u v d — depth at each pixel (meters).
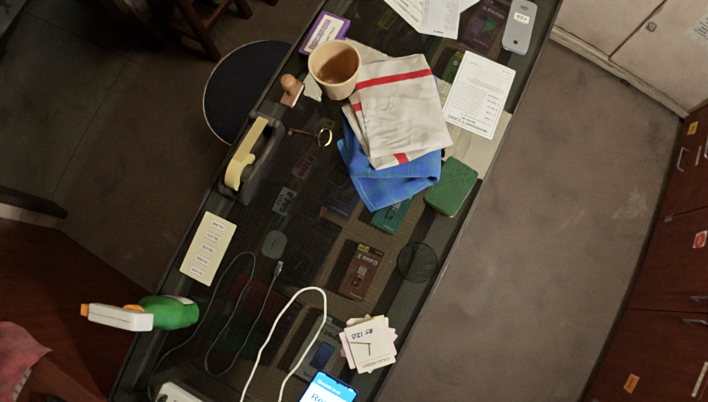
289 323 0.756
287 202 0.789
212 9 1.872
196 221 0.783
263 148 0.782
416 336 1.653
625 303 1.671
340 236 0.780
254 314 0.758
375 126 0.774
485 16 0.852
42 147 1.768
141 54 1.838
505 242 1.711
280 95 0.822
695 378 1.014
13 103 1.806
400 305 0.762
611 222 1.725
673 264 1.397
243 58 1.357
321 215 0.786
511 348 1.645
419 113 0.780
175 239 1.706
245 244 0.777
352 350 0.712
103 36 1.857
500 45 0.842
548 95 1.811
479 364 1.635
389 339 0.723
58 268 1.254
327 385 0.729
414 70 0.812
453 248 0.778
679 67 1.506
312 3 1.875
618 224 1.724
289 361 0.745
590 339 1.648
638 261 1.699
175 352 0.745
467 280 1.687
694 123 1.616
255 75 1.334
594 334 1.651
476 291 1.681
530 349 1.644
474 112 0.818
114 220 1.716
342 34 0.825
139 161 1.757
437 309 1.669
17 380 0.664
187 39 1.848
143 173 1.748
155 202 1.729
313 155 0.803
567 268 1.695
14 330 0.721
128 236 1.706
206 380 0.737
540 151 1.771
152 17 1.676
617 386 1.373
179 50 1.839
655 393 1.151
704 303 1.131
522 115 1.795
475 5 0.856
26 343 0.715
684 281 1.286
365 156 0.771
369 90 0.800
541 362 1.635
